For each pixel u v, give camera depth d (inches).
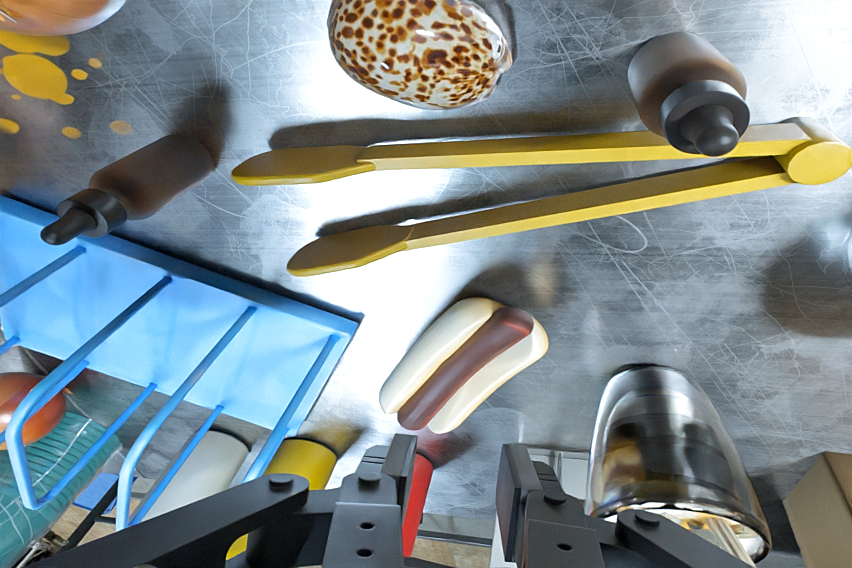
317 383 16.13
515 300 13.30
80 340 16.88
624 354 13.90
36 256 14.47
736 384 13.90
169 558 3.55
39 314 16.32
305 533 4.59
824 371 13.06
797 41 8.49
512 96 9.89
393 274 13.45
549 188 11.03
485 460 18.63
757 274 11.53
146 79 11.01
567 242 11.86
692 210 10.79
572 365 14.54
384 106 10.47
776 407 14.21
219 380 16.99
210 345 15.78
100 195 9.53
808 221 10.50
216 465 19.51
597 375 14.63
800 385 13.52
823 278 11.31
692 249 11.40
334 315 14.69
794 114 9.23
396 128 10.74
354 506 4.05
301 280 14.20
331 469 19.71
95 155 12.60
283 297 14.56
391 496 4.67
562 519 4.51
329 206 12.37
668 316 12.77
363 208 12.23
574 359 14.36
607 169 10.52
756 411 14.46
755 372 13.49
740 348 13.04
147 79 11.00
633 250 11.69
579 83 9.52
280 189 12.29
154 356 16.72
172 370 17.08
